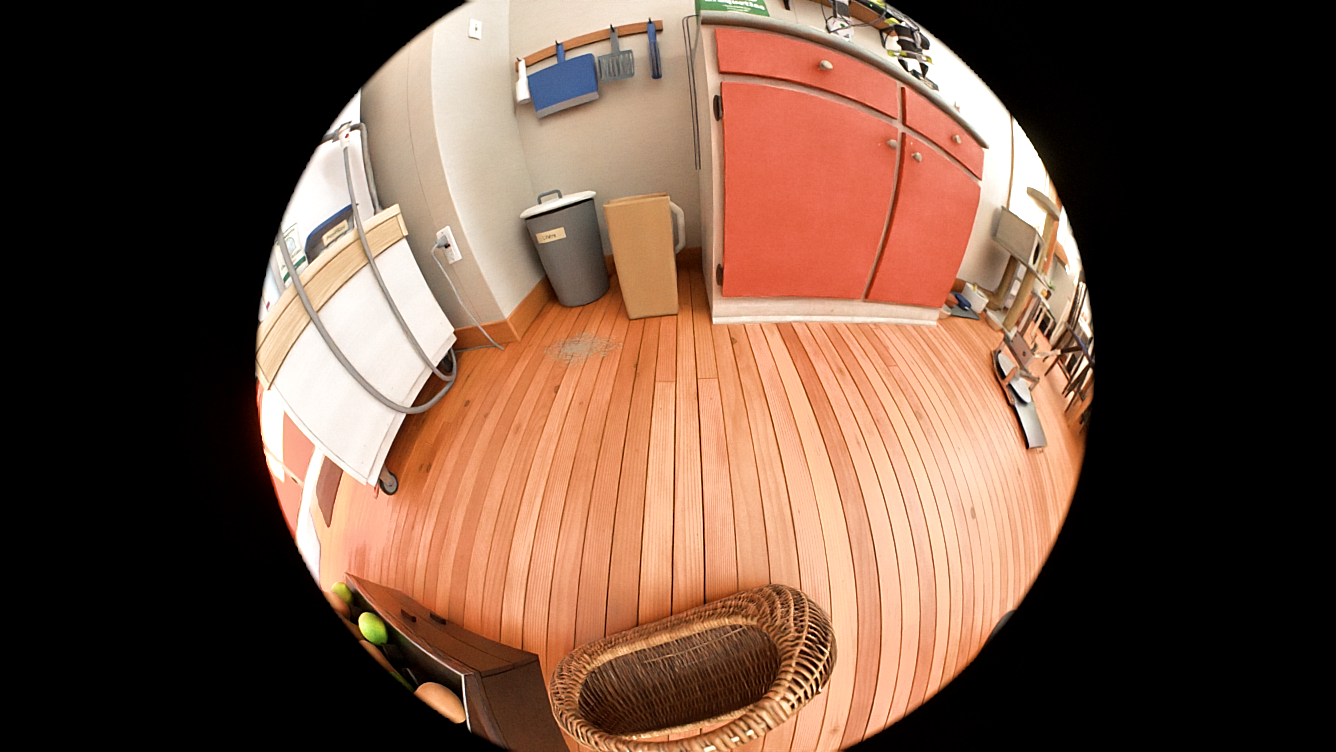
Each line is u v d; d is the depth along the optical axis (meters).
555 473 0.420
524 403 0.551
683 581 0.280
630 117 0.564
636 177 0.739
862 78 0.158
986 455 0.259
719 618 0.155
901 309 0.625
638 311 0.733
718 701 0.093
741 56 0.202
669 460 0.430
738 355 0.607
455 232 0.448
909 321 0.643
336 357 0.179
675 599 0.260
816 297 0.643
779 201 0.444
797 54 0.167
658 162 0.698
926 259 0.461
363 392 0.266
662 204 0.509
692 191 0.779
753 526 0.331
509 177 0.580
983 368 0.446
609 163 0.693
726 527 0.336
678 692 0.124
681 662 0.179
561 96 0.443
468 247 0.490
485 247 0.552
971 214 0.280
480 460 0.436
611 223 0.531
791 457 0.407
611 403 0.534
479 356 0.715
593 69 0.374
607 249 0.957
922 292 0.548
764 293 0.627
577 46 0.291
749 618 0.141
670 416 0.498
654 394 0.543
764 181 0.415
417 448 0.446
